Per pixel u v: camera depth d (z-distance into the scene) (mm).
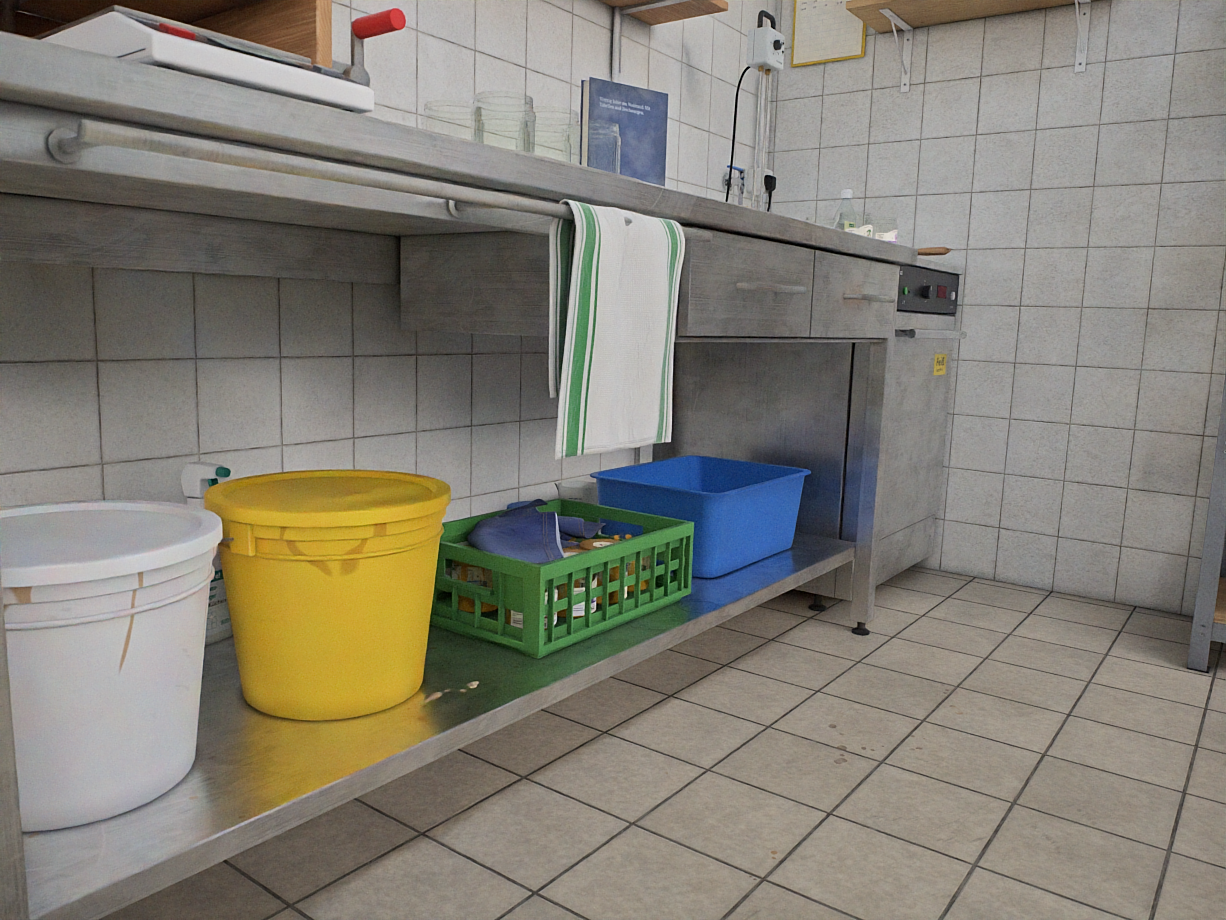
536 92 1968
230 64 700
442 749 1066
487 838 1206
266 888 1083
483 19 1823
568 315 972
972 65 2428
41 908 725
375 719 1093
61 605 788
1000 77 2390
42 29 1105
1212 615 1857
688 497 1719
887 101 2573
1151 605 2304
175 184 723
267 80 726
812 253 1583
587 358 1003
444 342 1840
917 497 2409
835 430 2114
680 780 1376
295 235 1463
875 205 2624
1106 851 1213
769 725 1576
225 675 1209
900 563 2391
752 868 1157
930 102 2503
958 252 2500
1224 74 2099
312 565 1031
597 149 1519
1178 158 2172
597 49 2112
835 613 2204
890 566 2331
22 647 784
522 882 1114
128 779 864
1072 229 2326
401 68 1678
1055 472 2410
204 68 685
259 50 802
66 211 1188
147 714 866
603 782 1363
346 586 1048
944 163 2498
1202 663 1876
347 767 975
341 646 1065
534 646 1288
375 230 1533
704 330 1328
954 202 2493
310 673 1066
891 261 1870
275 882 1096
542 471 2128
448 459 1886
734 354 2251
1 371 1212
